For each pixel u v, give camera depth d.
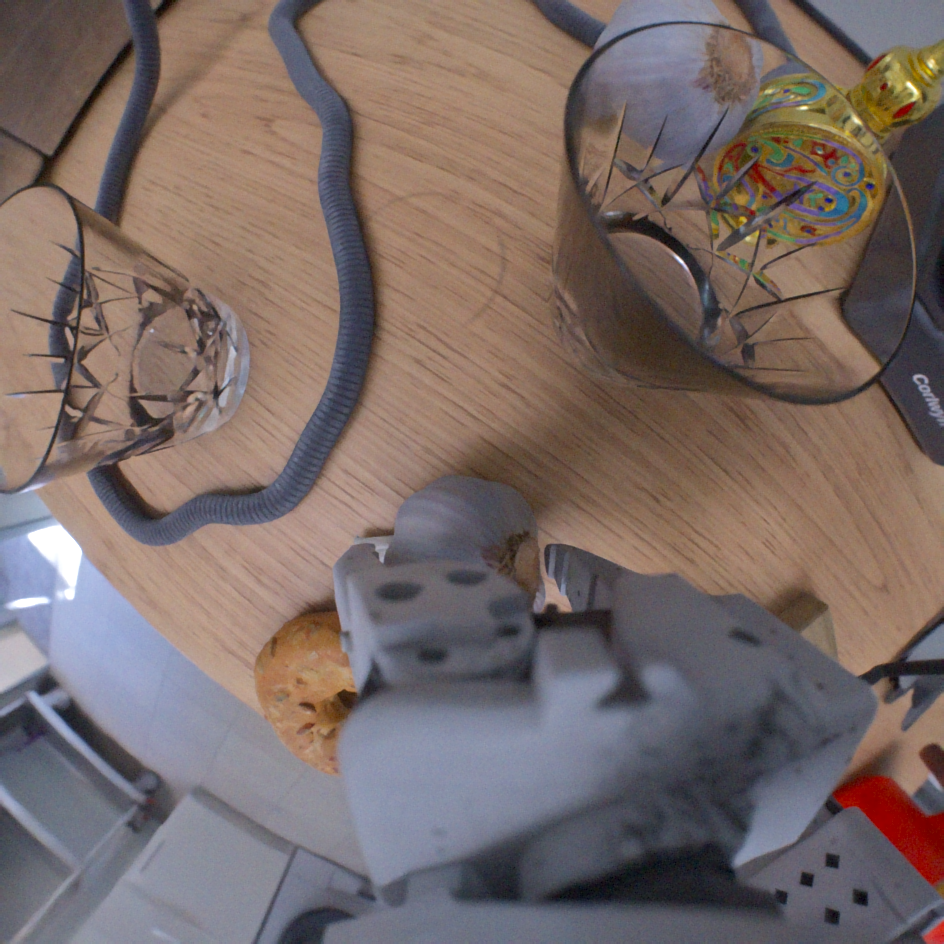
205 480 0.141
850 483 0.132
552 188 0.122
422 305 0.130
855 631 0.142
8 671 0.916
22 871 0.570
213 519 0.131
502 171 0.122
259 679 0.124
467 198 0.124
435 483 0.109
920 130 0.081
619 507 0.137
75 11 0.071
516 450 0.136
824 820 0.054
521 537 0.101
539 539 0.140
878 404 0.127
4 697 0.862
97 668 1.085
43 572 1.039
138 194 0.124
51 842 0.609
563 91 0.115
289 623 0.136
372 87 0.117
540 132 0.119
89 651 1.075
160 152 0.121
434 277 0.129
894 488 0.131
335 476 0.139
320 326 0.132
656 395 0.132
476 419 0.135
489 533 0.093
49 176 0.121
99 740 1.162
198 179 0.124
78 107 0.106
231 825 1.059
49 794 0.862
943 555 0.135
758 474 0.134
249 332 0.133
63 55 0.081
